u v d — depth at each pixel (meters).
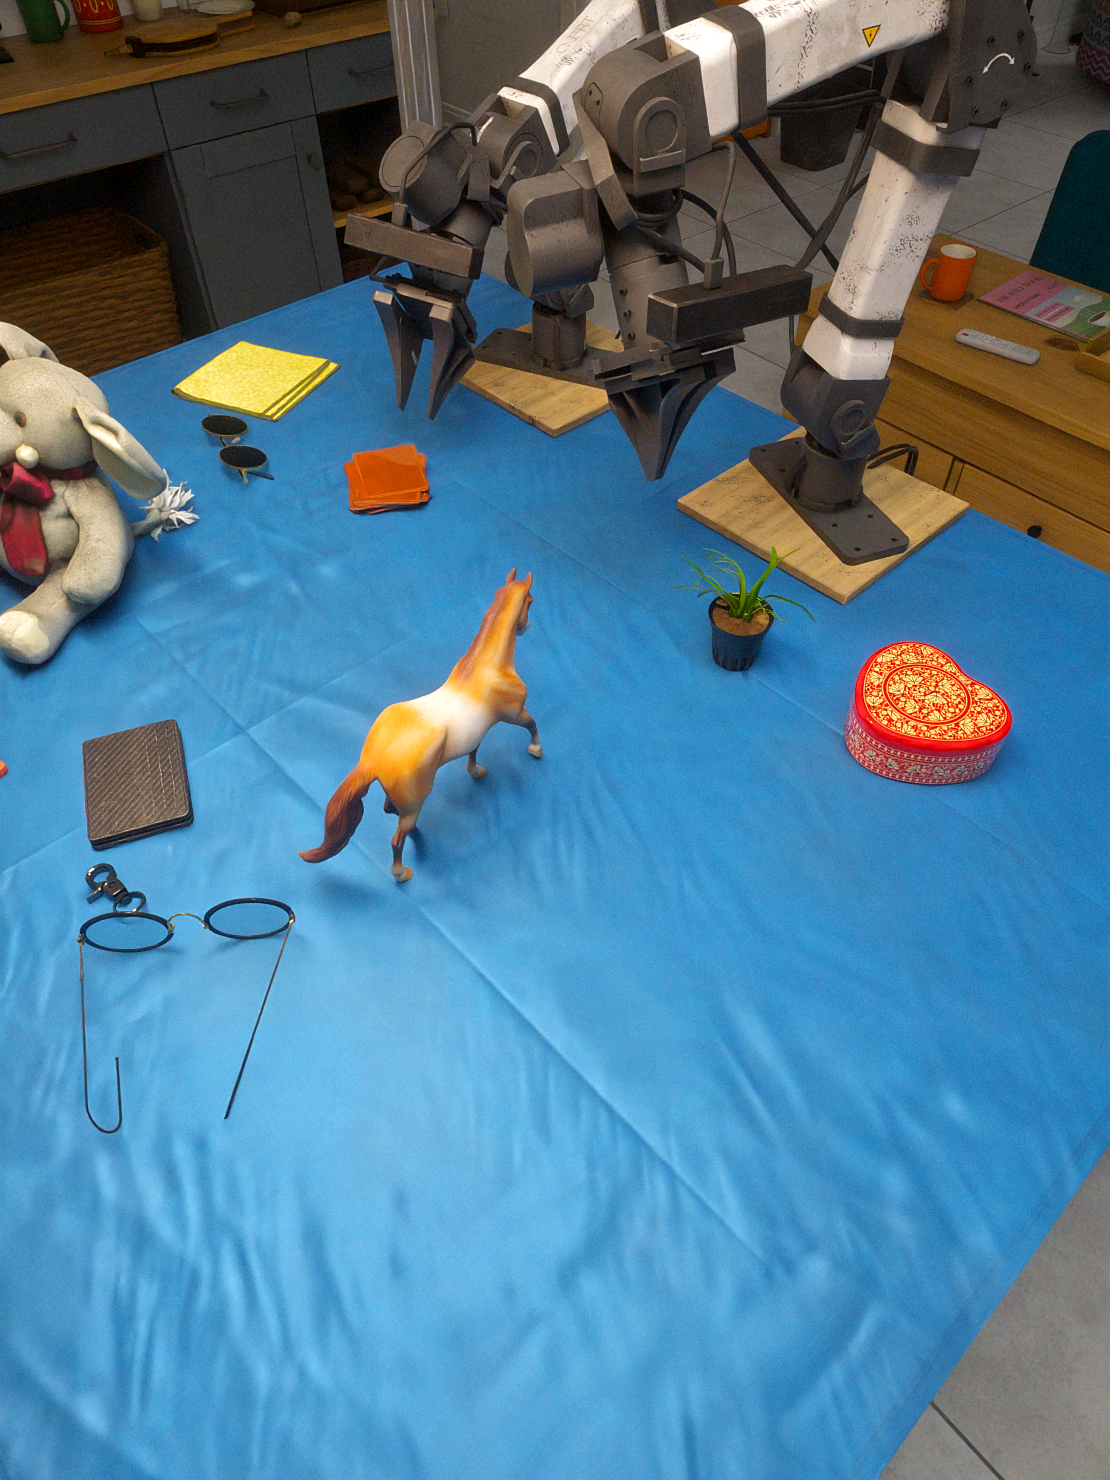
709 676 0.840
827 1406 0.494
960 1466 1.161
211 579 0.931
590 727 0.801
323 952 0.666
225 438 1.094
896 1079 0.605
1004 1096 0.598
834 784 0.760
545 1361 0.508
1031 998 0.640
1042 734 0.793
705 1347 0.512
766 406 2.749
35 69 2.191
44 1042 0.625
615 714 0.811
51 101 2.108
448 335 0.942
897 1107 0.594
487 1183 0.566
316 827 0.736
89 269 2.400
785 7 0.633
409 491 0.998
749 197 3.761
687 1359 0.508
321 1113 0.594
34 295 2.358
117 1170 0.573
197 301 2.644
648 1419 0.491
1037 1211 0.554
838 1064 0.612
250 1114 0.594
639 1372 0.504
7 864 0.716
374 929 0.678
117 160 2.269
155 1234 0.550
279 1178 0.569
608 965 0.658
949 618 0.886
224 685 0.836
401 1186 0.566
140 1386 0.502
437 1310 0.524
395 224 0.886
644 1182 0.566
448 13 3.967
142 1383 0.503
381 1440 0.486
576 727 0.802
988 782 0.760
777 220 3.613
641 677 0.839
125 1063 0.616
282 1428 0.490
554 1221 0.553
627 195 0.688
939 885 0.698
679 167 0.659
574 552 0.954
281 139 2.476
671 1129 0.586
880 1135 0.583
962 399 2.093
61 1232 0.551
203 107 2.321
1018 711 0.810
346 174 2.761
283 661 0.856
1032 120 4.324
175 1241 0.547
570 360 1.142
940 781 0.754
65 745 0.793
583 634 0.876
